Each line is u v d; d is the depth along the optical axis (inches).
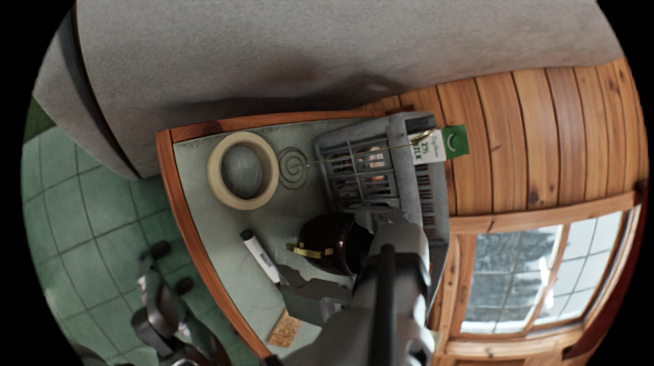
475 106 18.15
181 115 9.17
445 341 27.28
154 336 7.14
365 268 4.08
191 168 7.51
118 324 12.90
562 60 6.70
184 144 7.26
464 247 26.33
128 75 3.32
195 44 4.15
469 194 21.20
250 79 8.58
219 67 6.26
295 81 10.89
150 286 11.88
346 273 9.38
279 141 11.69
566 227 14.03
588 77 5.97
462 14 4.96
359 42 7.52
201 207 7.74
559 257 14.78
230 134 9.22
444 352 27.27
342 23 5.73
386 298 2.36
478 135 18.87
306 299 4.23
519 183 16.64
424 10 5.03
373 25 6.13
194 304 29.67
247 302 8.64
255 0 3.44
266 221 10.48
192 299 29.69
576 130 9.70
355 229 12.60
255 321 8.67
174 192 6.77
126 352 10.59
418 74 14.13
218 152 7.82
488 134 18.06
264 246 10.14
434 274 16.67
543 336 13.85
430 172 19.90
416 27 6.41
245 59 6.49
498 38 6.55
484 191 19.86
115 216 20.05
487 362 20.03
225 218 8.64
